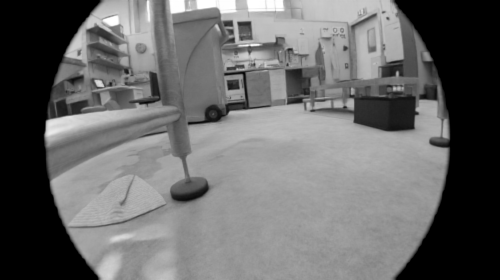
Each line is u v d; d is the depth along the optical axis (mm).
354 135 842
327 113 1807
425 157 483
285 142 851
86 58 2569
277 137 972
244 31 4358
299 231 285
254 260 239
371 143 691
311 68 4253
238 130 1337
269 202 378
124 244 280
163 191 475
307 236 271
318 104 3306
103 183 561
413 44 2468
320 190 401
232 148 844
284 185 444
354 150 635
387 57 3434
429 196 302
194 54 1943
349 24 4608
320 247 246
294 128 1180
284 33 4525
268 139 948
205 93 2044
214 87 2027
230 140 1022
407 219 262
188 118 2083
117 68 3519
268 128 1286
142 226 330
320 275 202
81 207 405
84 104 4200
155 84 2972
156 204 405
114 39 3277
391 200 322
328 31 4580
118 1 6296
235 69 3920
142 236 301
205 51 1934
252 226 310
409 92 2798
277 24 4450
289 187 431
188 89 2036
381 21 3535
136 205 405
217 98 2055
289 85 4850
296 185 437
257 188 443
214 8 1792
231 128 1473
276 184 453
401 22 2559
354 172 465
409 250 200
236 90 4097
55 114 3590
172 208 389
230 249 263
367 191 368
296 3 7441
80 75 3763
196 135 1312
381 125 895
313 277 201
